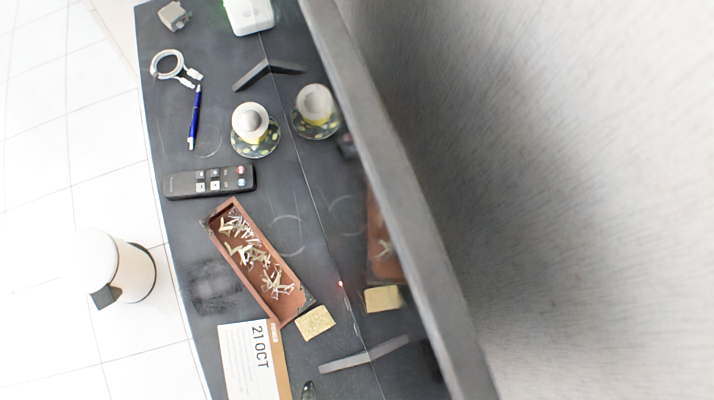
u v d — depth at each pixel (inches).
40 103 52.10
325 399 23.84
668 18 7.25
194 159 28.23
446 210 24.22
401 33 22.25
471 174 19.68
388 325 12.26
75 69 54.34
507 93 14.66
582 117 11.23
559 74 11.59
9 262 44.34
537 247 15.75
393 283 9.64
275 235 26.96
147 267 43.75
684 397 9.16
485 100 16.33
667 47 7.57
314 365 24.48
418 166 26.60
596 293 12.70
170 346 43.52
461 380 7.33
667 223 9.05
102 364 41.89
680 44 7.20
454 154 20.85
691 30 6.79
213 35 31.82
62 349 41.80
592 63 10.11
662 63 7.87
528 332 18.26
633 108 9.21
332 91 9.65
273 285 25.57
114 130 51.56
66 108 52.13
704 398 8.38
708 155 7.34
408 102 24.74
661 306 9.79
